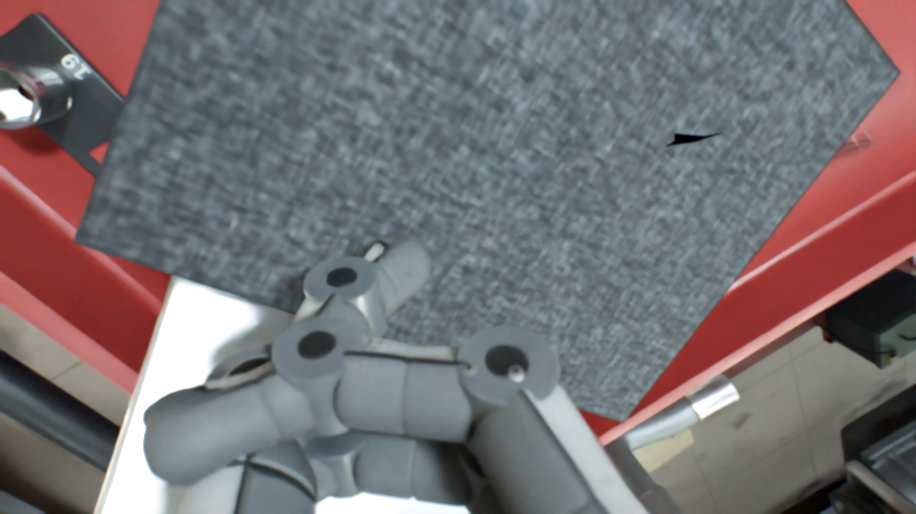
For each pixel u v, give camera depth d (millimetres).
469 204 166
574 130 166
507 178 166
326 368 80
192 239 146
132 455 222
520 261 183
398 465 92
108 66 232
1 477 1182
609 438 371
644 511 63
